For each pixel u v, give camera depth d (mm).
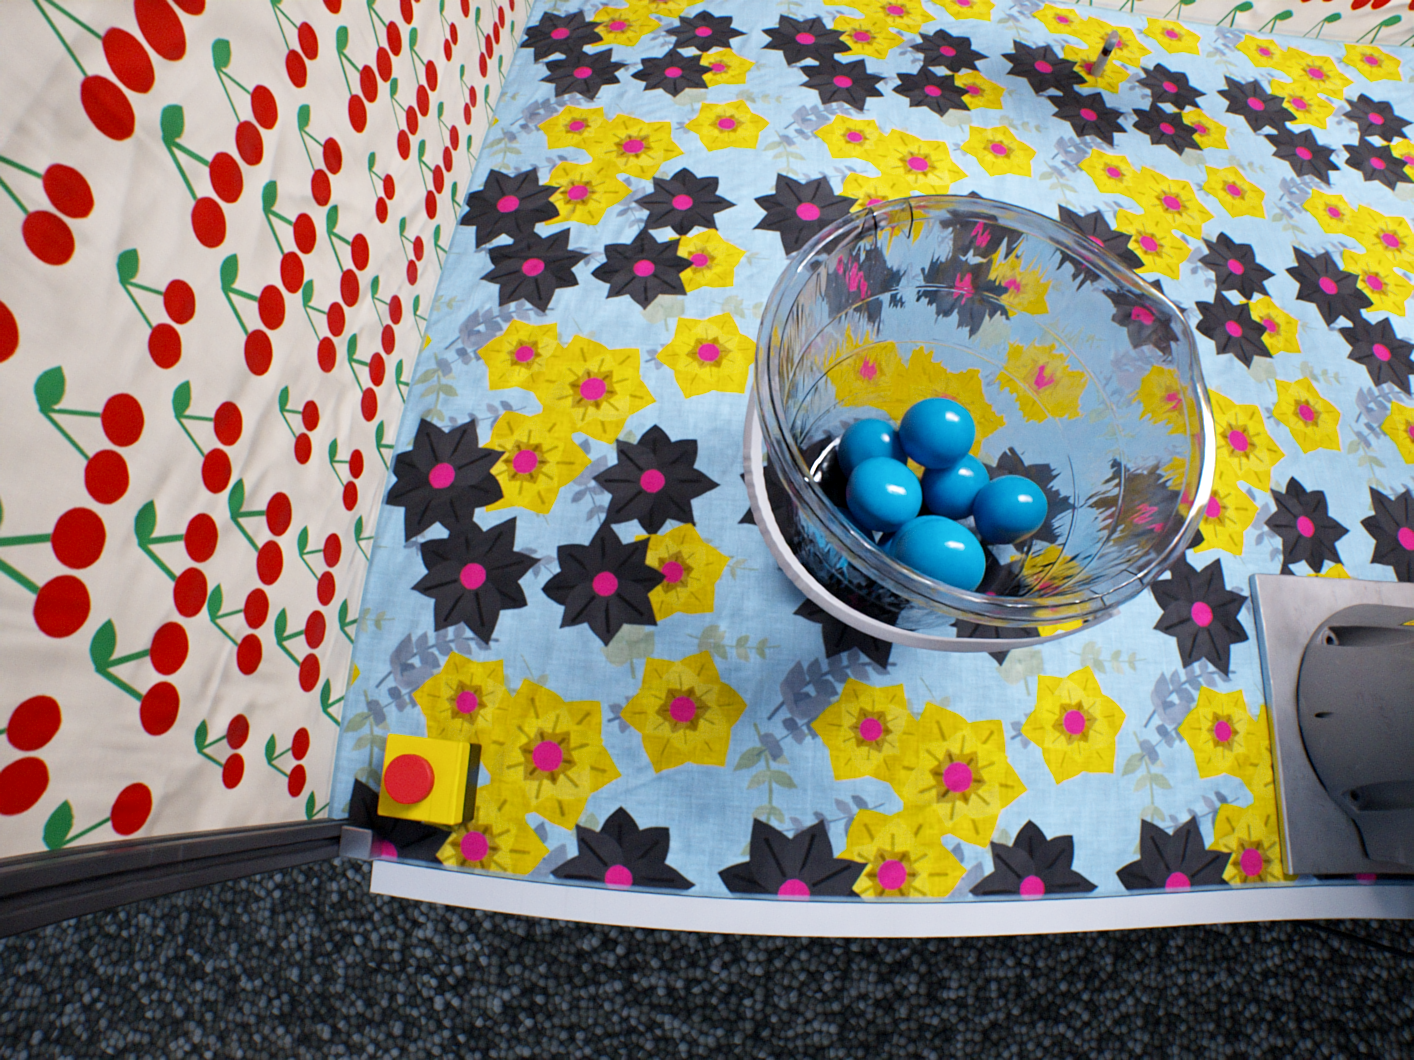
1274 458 692
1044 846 570
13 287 267
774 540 519
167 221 351
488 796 584
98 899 298
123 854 314
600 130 834
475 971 1171
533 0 935
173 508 383
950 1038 1133
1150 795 581
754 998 1162
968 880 562
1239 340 742
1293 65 924
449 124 724
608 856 570
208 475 414
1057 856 566
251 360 448
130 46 310
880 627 471
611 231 777
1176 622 633
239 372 437
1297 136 869
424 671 618
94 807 324
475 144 808
